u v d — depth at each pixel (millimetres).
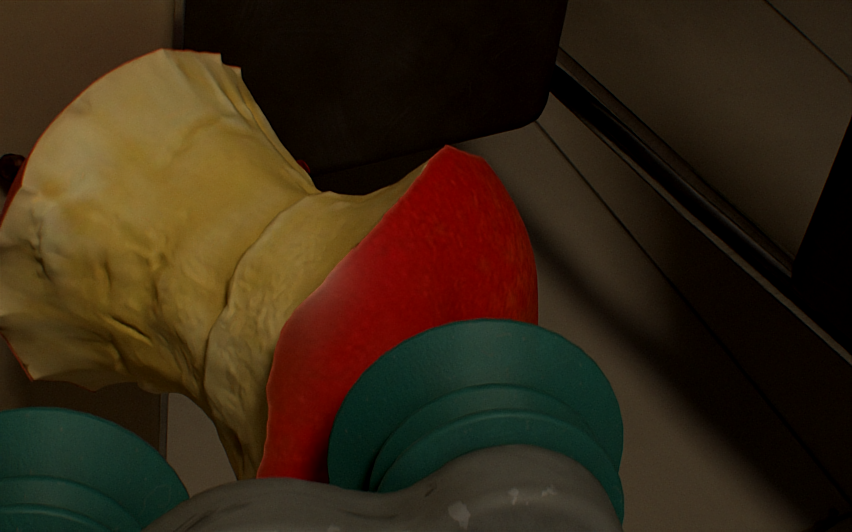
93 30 193
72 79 197
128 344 186
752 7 1160
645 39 1093
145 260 179
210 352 170
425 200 165
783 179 983
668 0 1145
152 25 197
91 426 140
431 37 619
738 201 955
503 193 180
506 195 181
